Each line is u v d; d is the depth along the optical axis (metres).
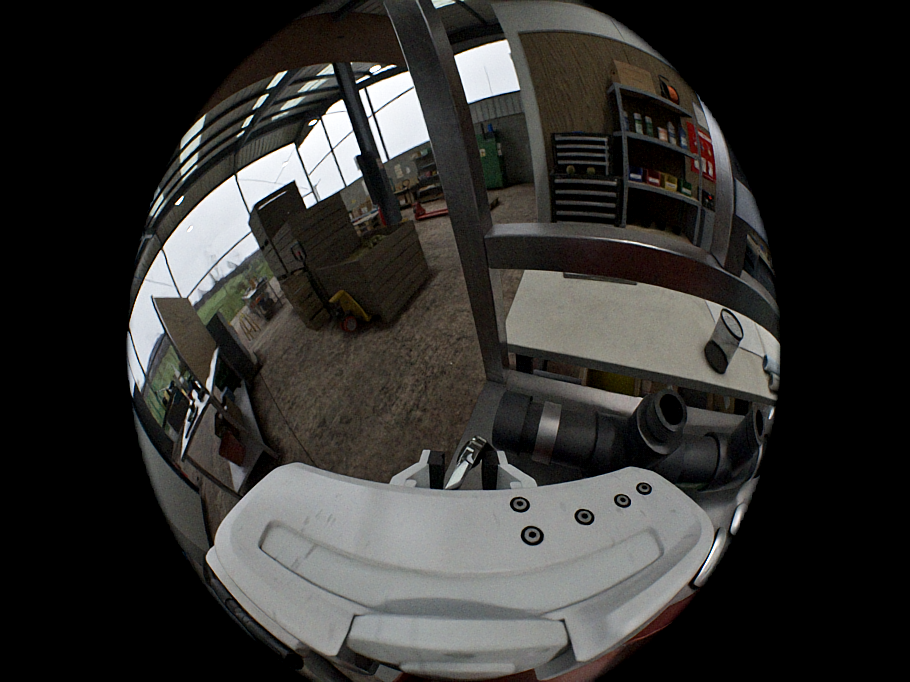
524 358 0.485
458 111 0.144
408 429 1.392
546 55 0.880
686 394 0.483
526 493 0.074
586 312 0.427
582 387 0.345
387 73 5.036
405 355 1.918
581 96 1.063
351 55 1.836
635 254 0.148
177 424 2.622
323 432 1.556
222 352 2.157
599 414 0.204
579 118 1.247
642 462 0.138
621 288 0.443
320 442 1.491
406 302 2.586
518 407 0.238
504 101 4.948
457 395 1.475
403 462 1.235
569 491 0.070
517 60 1.060
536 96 1.289
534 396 0.360
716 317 0.259
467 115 0.158
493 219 4.021
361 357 2.098
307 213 2.247
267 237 2.629
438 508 0.069
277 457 1.428
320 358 2.348
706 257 0.099
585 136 1.178
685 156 0.718
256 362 2.781
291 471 0.075
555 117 1.366
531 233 0.198
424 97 0.138
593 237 0.165
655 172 1.019
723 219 0.060
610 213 1.420
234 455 1.139
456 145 0.166
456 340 1.859
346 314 2.412
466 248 0.245
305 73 2.632
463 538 0.055
